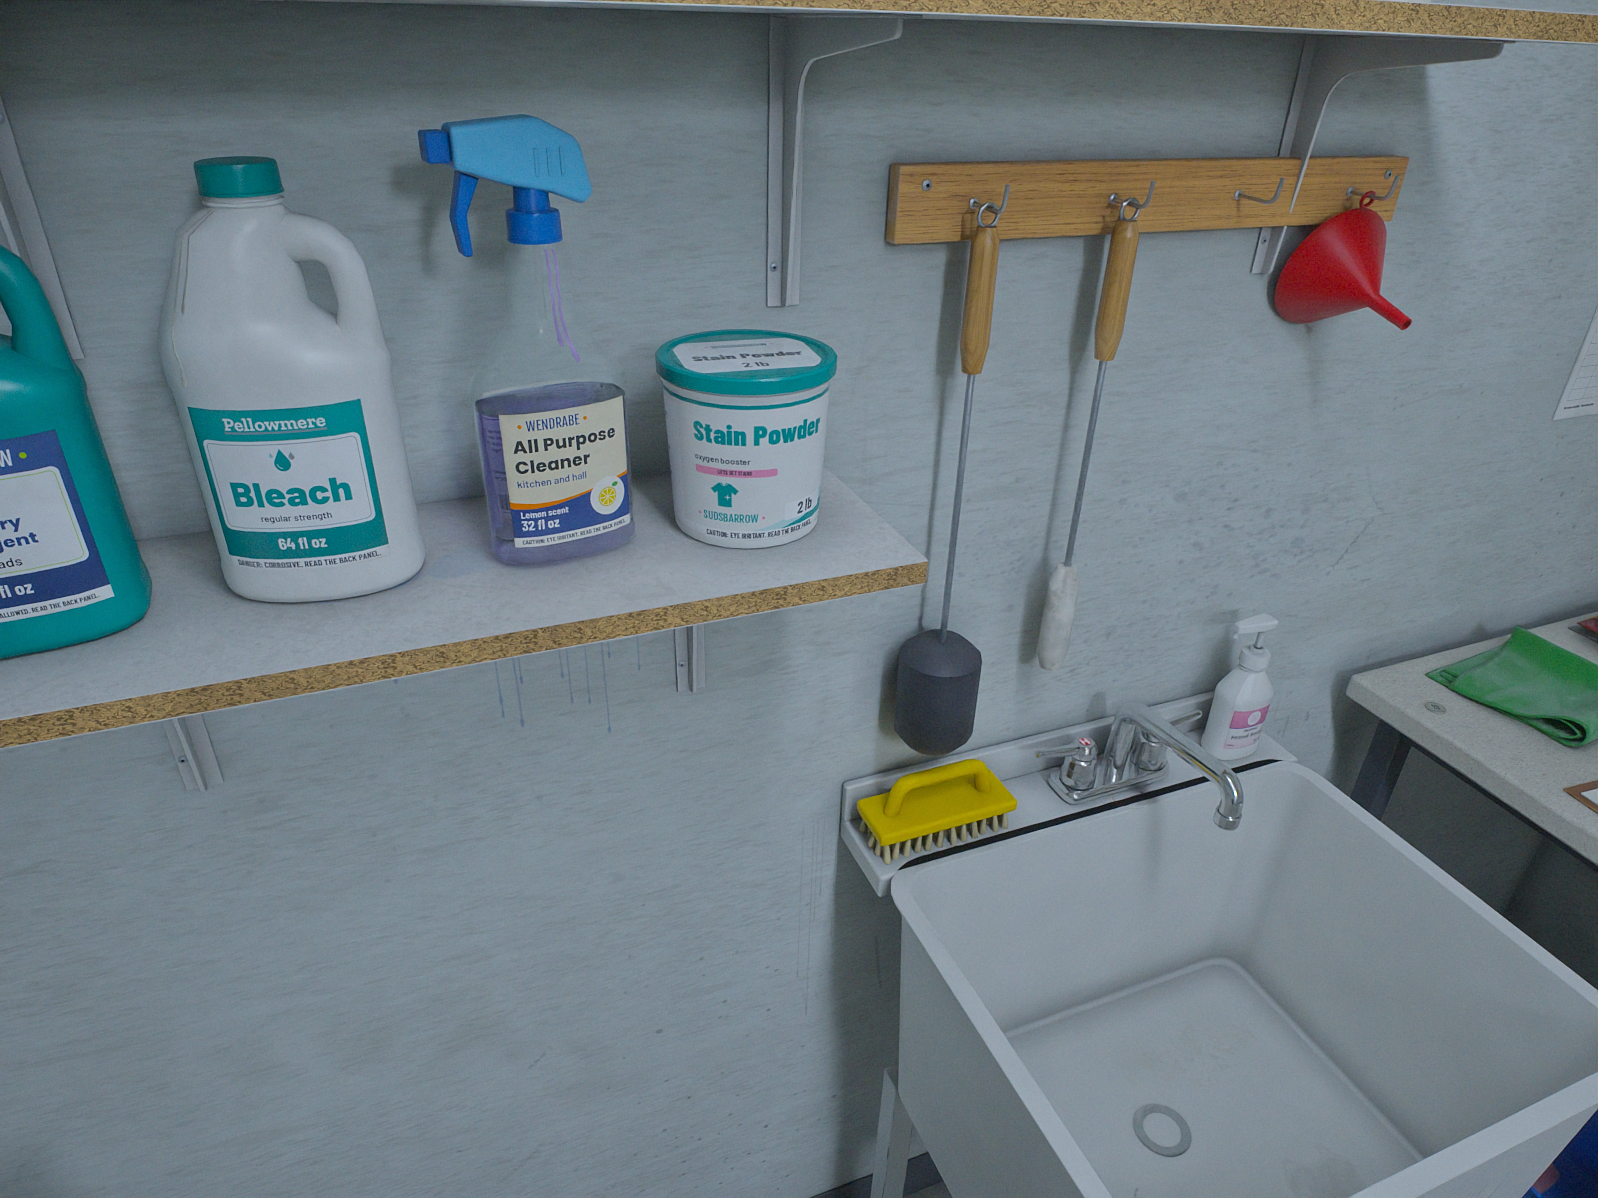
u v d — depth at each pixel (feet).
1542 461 4.354
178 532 2.417
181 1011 3.074
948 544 3.327
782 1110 4.535
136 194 2.071
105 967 2.903
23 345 1.802
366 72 2.120
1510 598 4.781
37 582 1.889
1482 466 4.209
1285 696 4.462
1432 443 4.014
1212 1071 4.020
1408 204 3.371
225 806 2.804
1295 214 3.136
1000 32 2.583
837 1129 4.783
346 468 2.029
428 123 2.208
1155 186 2.900
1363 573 4.249
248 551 2.072
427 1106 3.673
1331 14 2.095
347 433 2.002
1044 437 3.265
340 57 2.091
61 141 1.983
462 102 2.213
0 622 1.890
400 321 2.379
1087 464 3.183
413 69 2.149
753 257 2.624
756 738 3.418
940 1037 3.360
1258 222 3.098
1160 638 3.955
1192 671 4.129
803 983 4.150
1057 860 3.776
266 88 2.069
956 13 1.809
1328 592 4.221
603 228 2.451
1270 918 4.272
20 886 2.689
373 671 1.996
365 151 2.188
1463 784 5.503
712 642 3.160
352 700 2.796
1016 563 3.481
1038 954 3.995
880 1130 4.219
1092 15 1.905
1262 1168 3.674
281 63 2.058
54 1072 3.008
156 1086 3.174
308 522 2.051
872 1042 4.543
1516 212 3.579
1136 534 3.632
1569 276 3.849
